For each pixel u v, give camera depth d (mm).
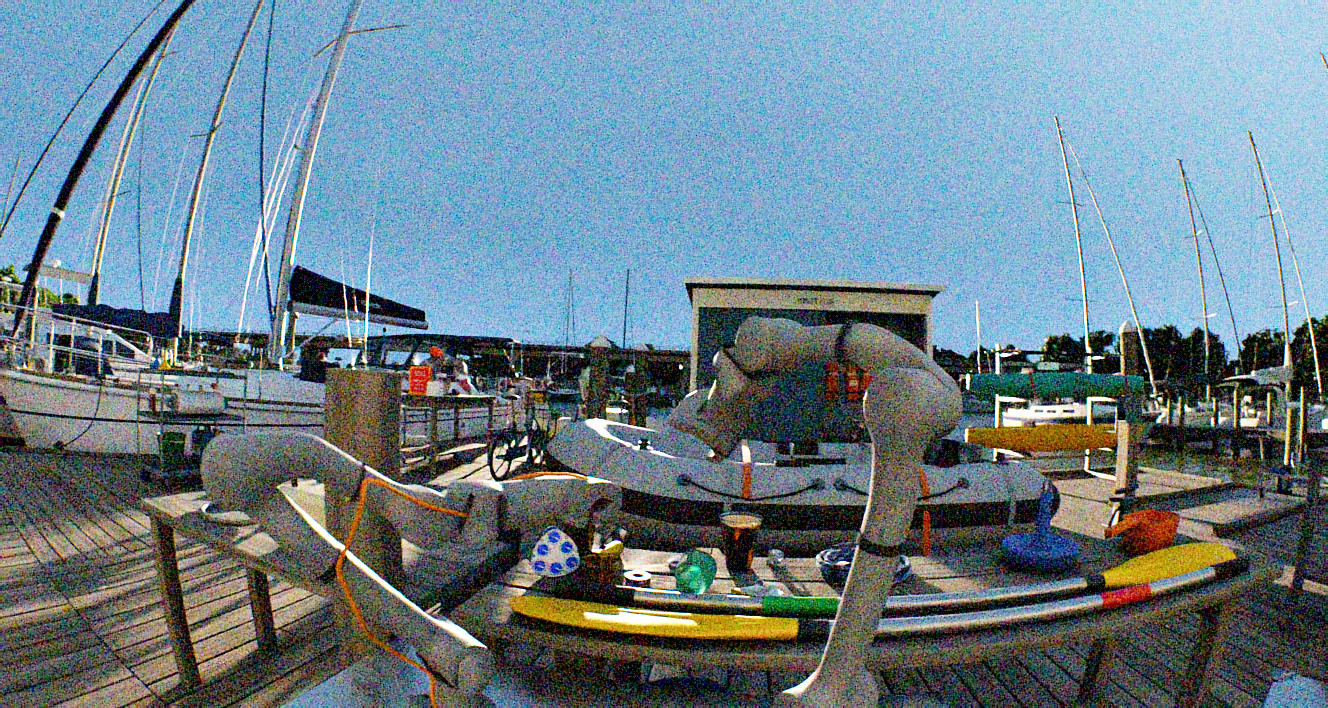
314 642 1409
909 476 403
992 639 609
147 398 3448
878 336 457
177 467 2736
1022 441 4847
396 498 481
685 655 657
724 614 788
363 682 546
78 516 1549
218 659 1074
